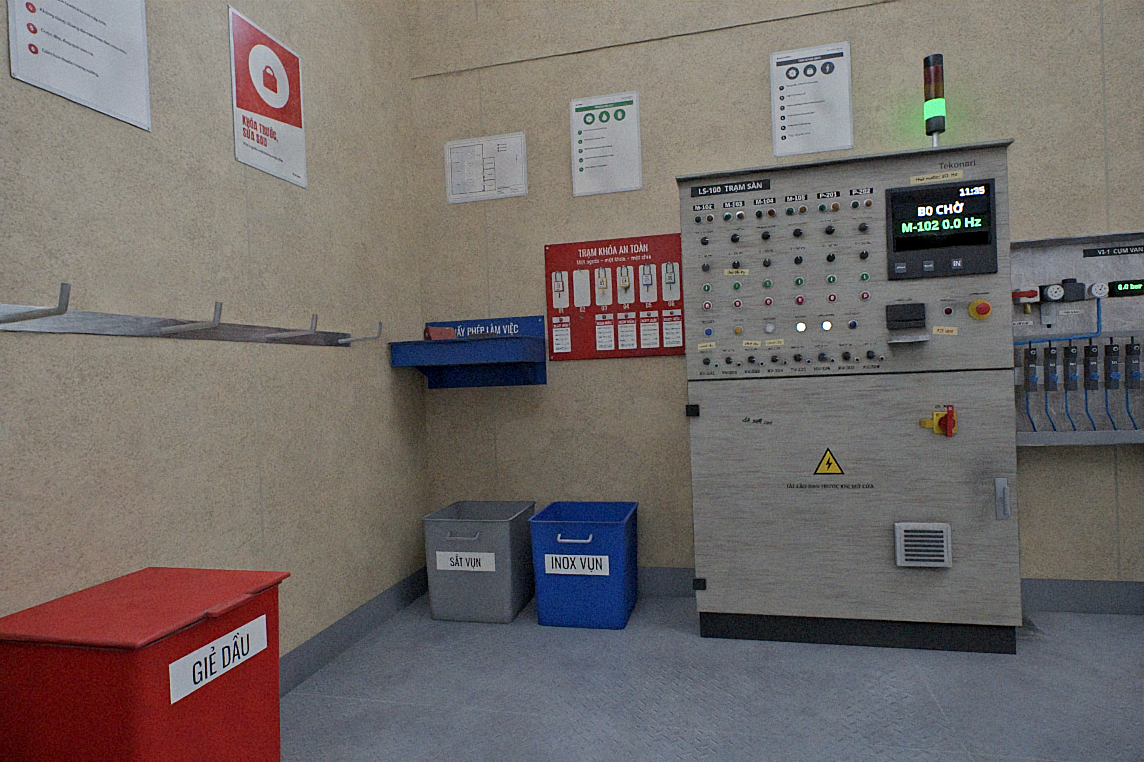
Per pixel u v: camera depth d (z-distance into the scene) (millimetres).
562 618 2427
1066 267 2276
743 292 2197
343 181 2402
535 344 2683
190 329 1591
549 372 2822
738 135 2614
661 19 2670
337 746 1698
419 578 2840
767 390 2185
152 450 1577
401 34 2877
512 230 2848
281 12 2100
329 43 2349
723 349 2217
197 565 1694
